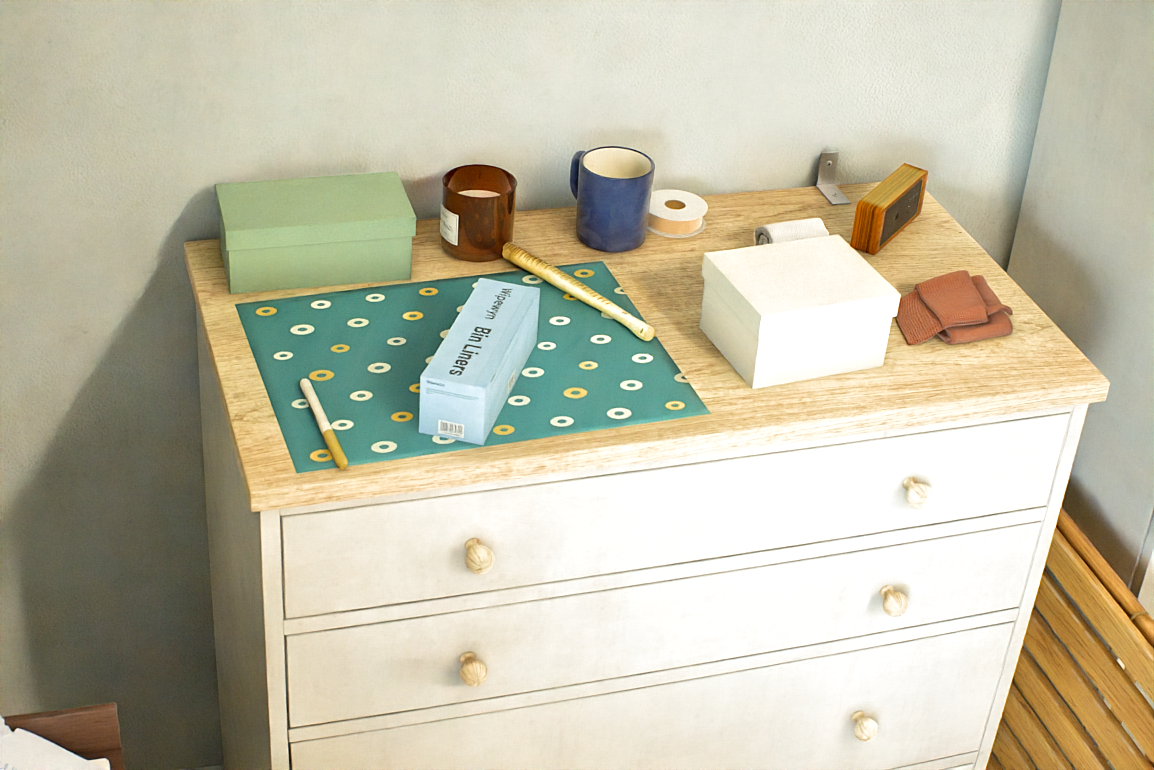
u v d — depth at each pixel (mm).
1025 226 2270
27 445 2051
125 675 2279
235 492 1807
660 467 1738
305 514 1641
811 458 1787
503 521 1713
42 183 1882
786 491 1802
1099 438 2158
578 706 1881
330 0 1870
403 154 1996
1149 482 2063
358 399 1721
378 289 1892
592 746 1921
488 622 1778
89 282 1963
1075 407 1863
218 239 1960
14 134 1842
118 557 2176
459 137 2005
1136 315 2054
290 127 1937
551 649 1824
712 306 1836
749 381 1785
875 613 1940
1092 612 2005
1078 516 2221
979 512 1904
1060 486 1922
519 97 2000
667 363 1811
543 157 2051
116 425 2074
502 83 1984
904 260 2024
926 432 1818
